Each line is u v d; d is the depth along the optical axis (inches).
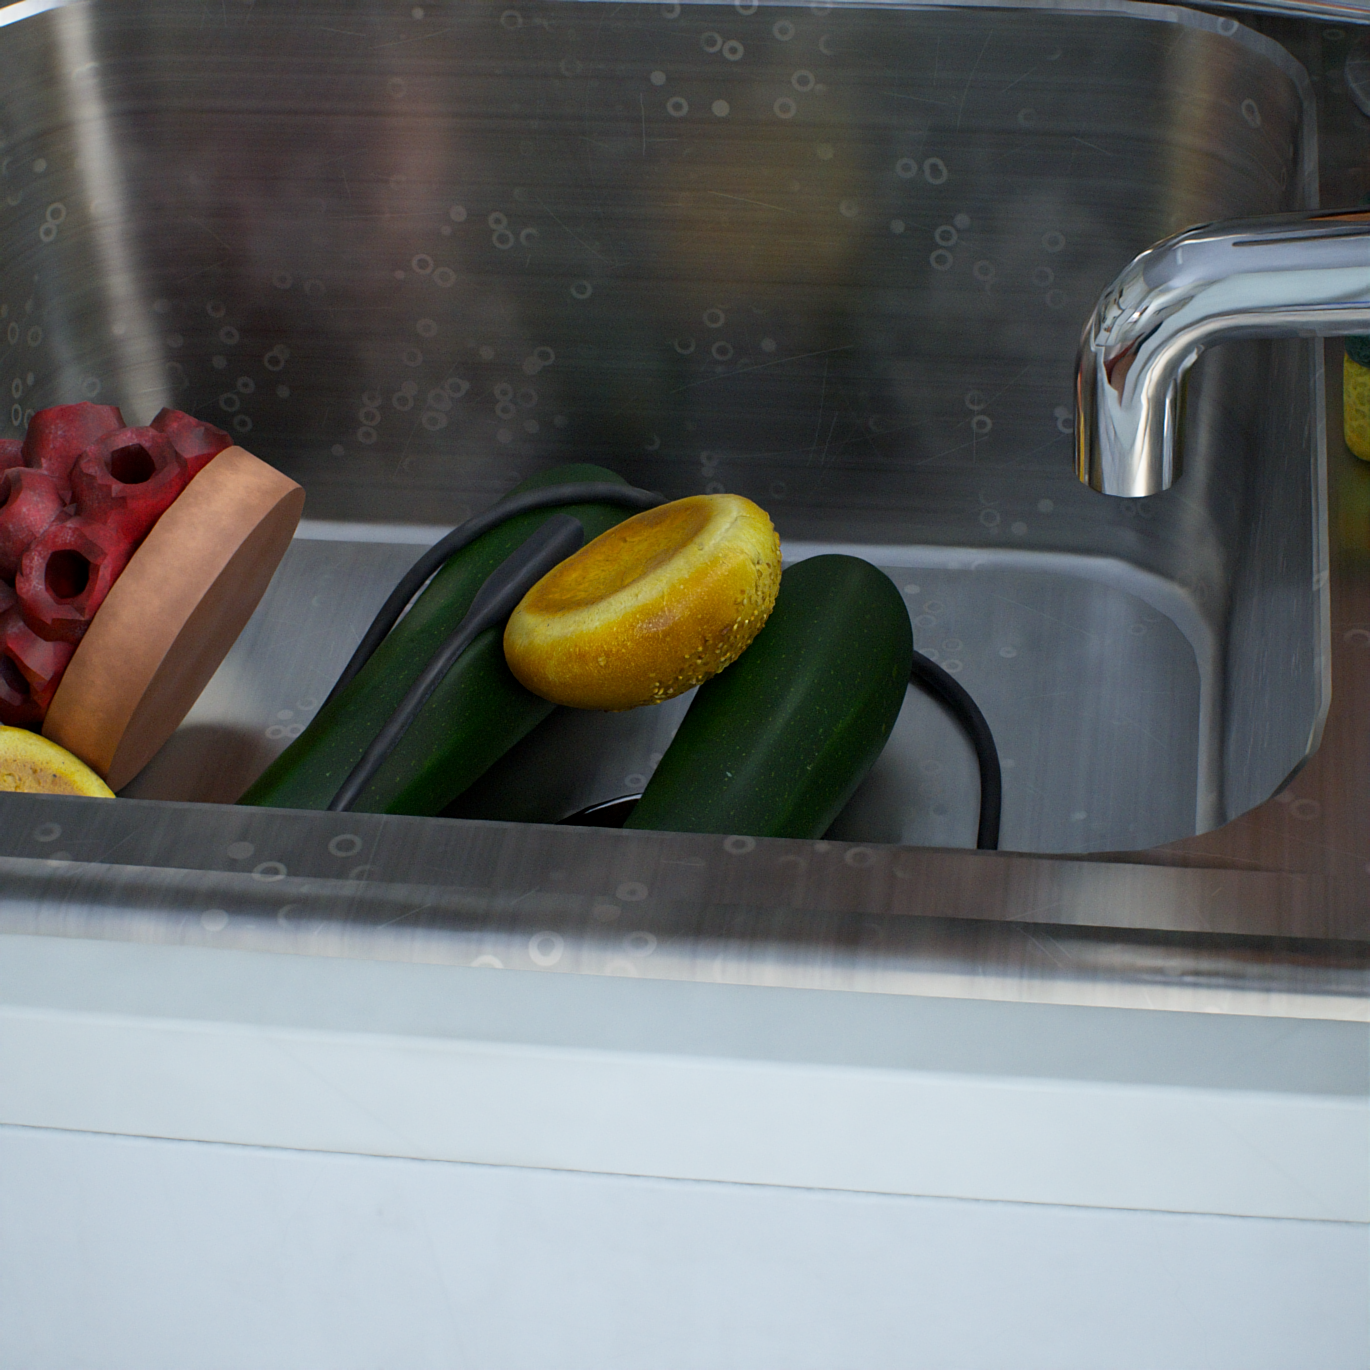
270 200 36.96
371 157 36.49
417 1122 23.04
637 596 32.79
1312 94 32.55
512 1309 24.10
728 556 32.98
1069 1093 21.98
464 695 34.18
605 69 35.50
